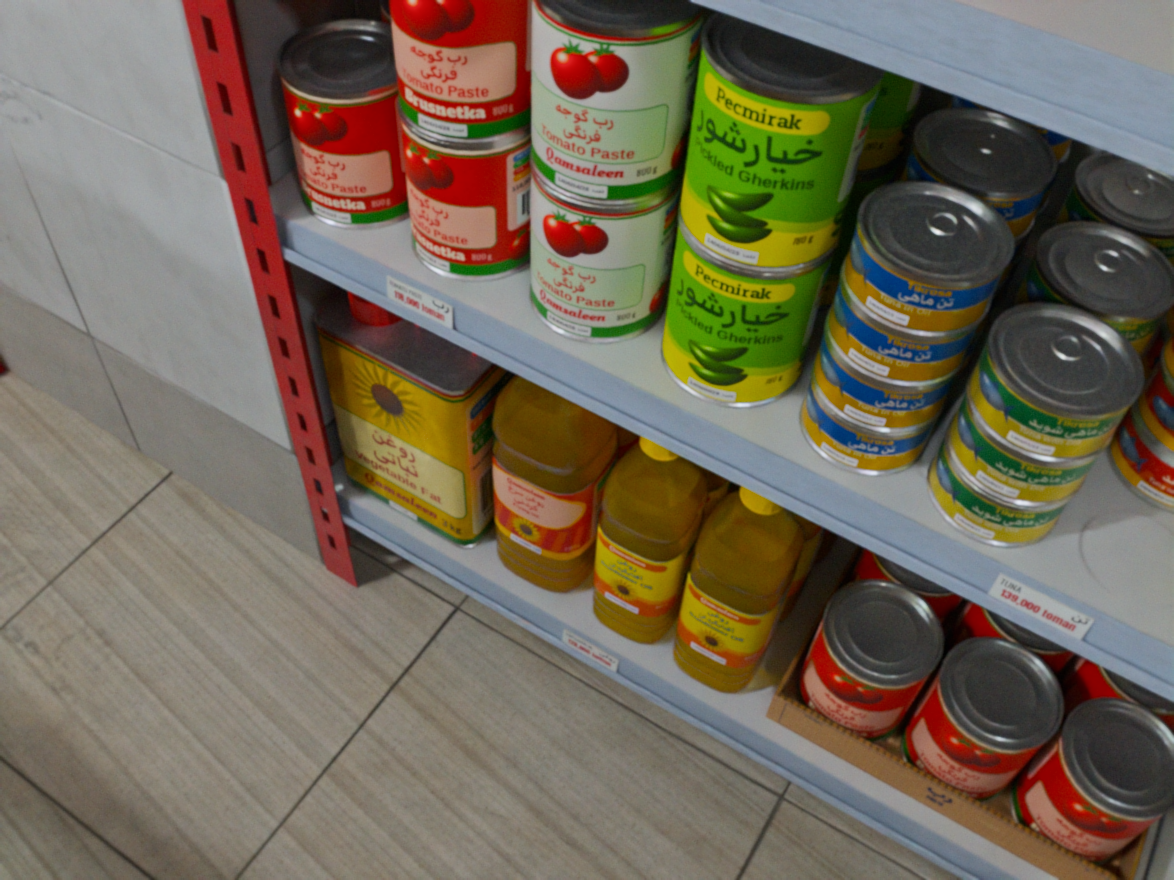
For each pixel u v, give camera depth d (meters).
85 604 1.192
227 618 1.190
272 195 0.844
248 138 0.764
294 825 1.048
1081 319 0.615
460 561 1.062
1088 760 0.824
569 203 0.668
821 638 0.897
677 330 0.706
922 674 0.863
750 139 0.568
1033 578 0.647
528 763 1.100
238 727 1.110
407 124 0.710
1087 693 0.904
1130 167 0.712
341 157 0.771
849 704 0.898
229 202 0.837
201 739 1.099
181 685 1.136
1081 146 0.785
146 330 1.080
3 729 1.094
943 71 0.460
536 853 1.042
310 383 0.959
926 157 0.636
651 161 0.647
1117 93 0.432
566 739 1.119
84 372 1.254
